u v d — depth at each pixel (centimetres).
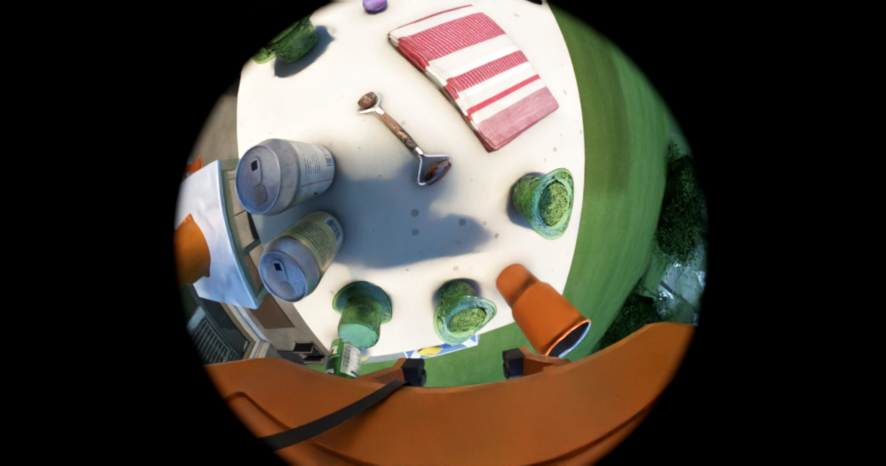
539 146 23.7
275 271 11.4
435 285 30.2
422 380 8.5
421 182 22.9
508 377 7.5
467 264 29.8
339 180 20.3
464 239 27.8
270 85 10.6
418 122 19.5
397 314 31.3
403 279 28.4
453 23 11.8
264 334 109.6
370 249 25.2
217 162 14.1
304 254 12.6
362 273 26.4
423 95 17.9
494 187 25.3
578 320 17.3
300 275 12.4
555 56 16.1
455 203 25.1
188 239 12.3
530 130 22.4
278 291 12.4
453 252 28.3
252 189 8.5
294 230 13.5
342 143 18.4
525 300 24.1
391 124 17.7
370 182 21.4
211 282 21.8
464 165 23.1
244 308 94.0
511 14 11.3
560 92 19.8
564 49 15.1
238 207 66.9
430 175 21.0
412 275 28.5
